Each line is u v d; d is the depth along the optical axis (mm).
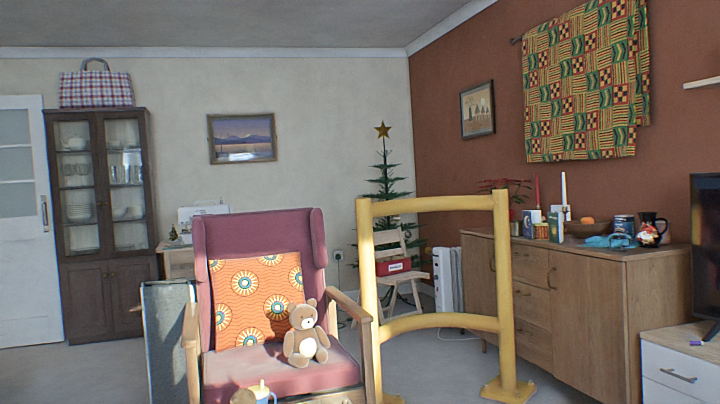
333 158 5072
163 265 4685
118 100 4231
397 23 4321
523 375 3030
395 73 5212
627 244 2339
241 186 4846
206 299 2548
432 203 2892
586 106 2780
